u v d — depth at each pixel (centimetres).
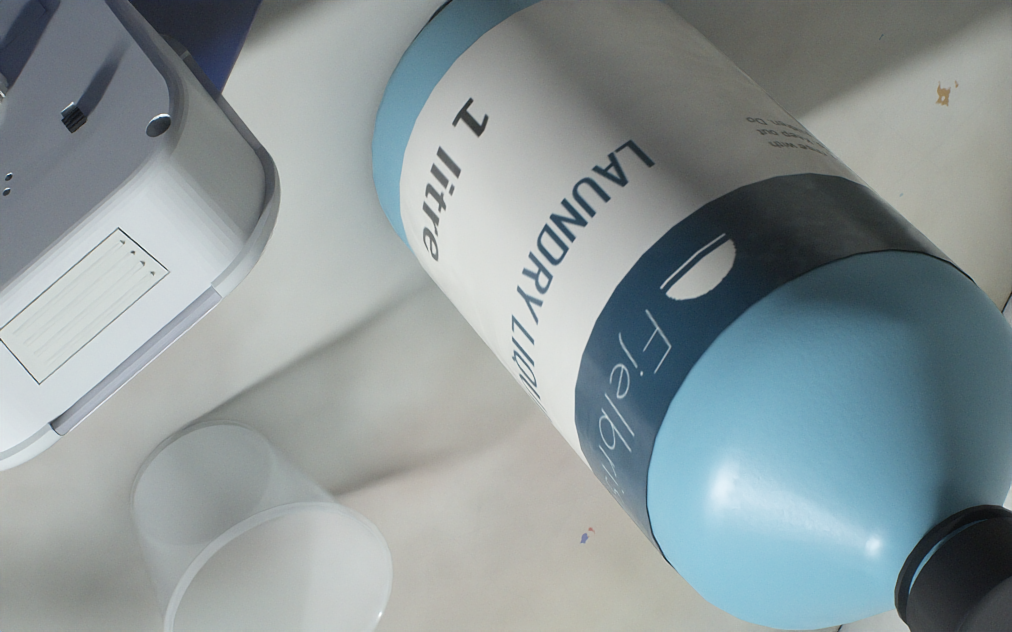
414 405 74.9
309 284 71.0
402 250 71.8
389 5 67.4
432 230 66.3
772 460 56.4
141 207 48.2
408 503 76.8
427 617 79.6
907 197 79.1
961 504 56.0
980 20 76.6
